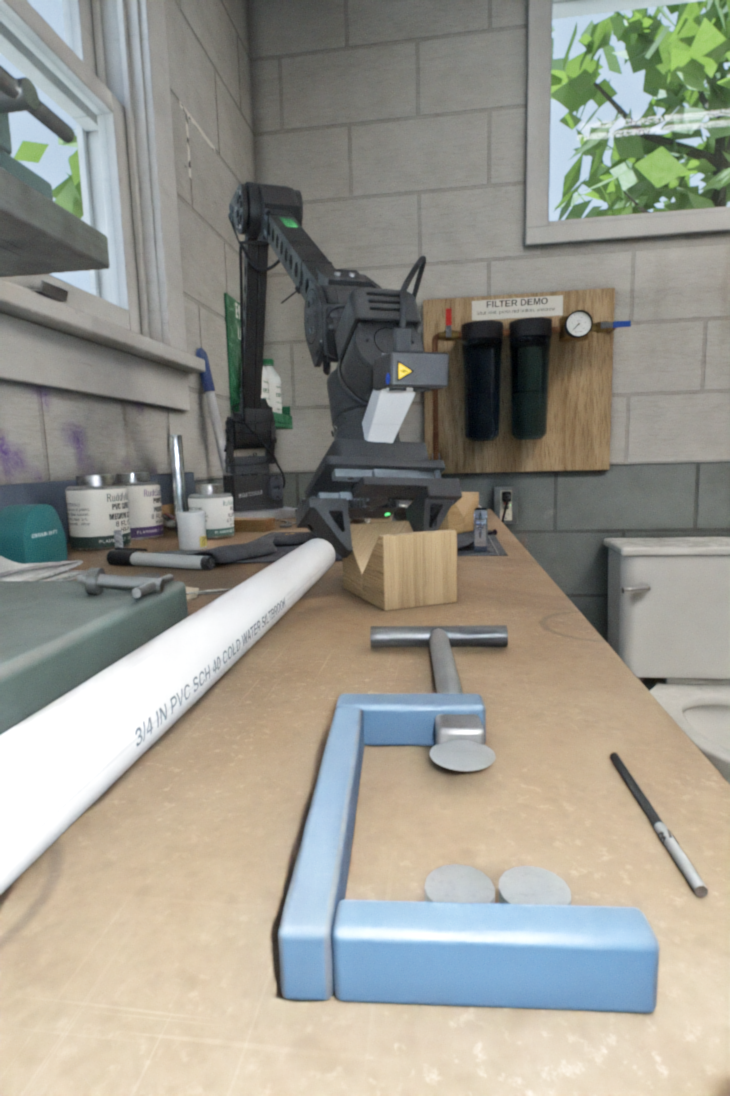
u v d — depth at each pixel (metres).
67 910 0.154
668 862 0.165
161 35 1.203
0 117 0.290
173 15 1.296
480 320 1.817
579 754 0.225
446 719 0.223
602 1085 0.108
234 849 0.176
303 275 0.644
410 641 0.345
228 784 0.211
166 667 0.190
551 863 0.166
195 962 0.137
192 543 0.777
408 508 0.531
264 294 0.991
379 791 0.204
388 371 0.412
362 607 0.456
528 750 0.230
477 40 1.723
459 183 1.785
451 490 0.505
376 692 0.290
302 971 0.124
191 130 1.384
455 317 1.825
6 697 0.249
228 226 1.619
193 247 1.391
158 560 0.650
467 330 1.723
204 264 1.455
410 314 0.480
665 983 0.128
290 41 1.792
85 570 0.623
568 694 0.282
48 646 0.280
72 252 0.344
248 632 0.255
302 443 1.963
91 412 0.984
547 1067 0.111
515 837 0.178
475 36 1.723
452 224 1.804
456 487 0.508
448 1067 0.112
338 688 0.297
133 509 0.889
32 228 0.308
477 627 0.345
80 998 0.128
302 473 1.979
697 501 1.823
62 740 0.139
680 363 1.773
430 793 0.202
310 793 0.204
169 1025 0.121
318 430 1.949
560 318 1.715
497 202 1.778
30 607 0.355
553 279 1.787
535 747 0.232
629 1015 0.121
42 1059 0.115
